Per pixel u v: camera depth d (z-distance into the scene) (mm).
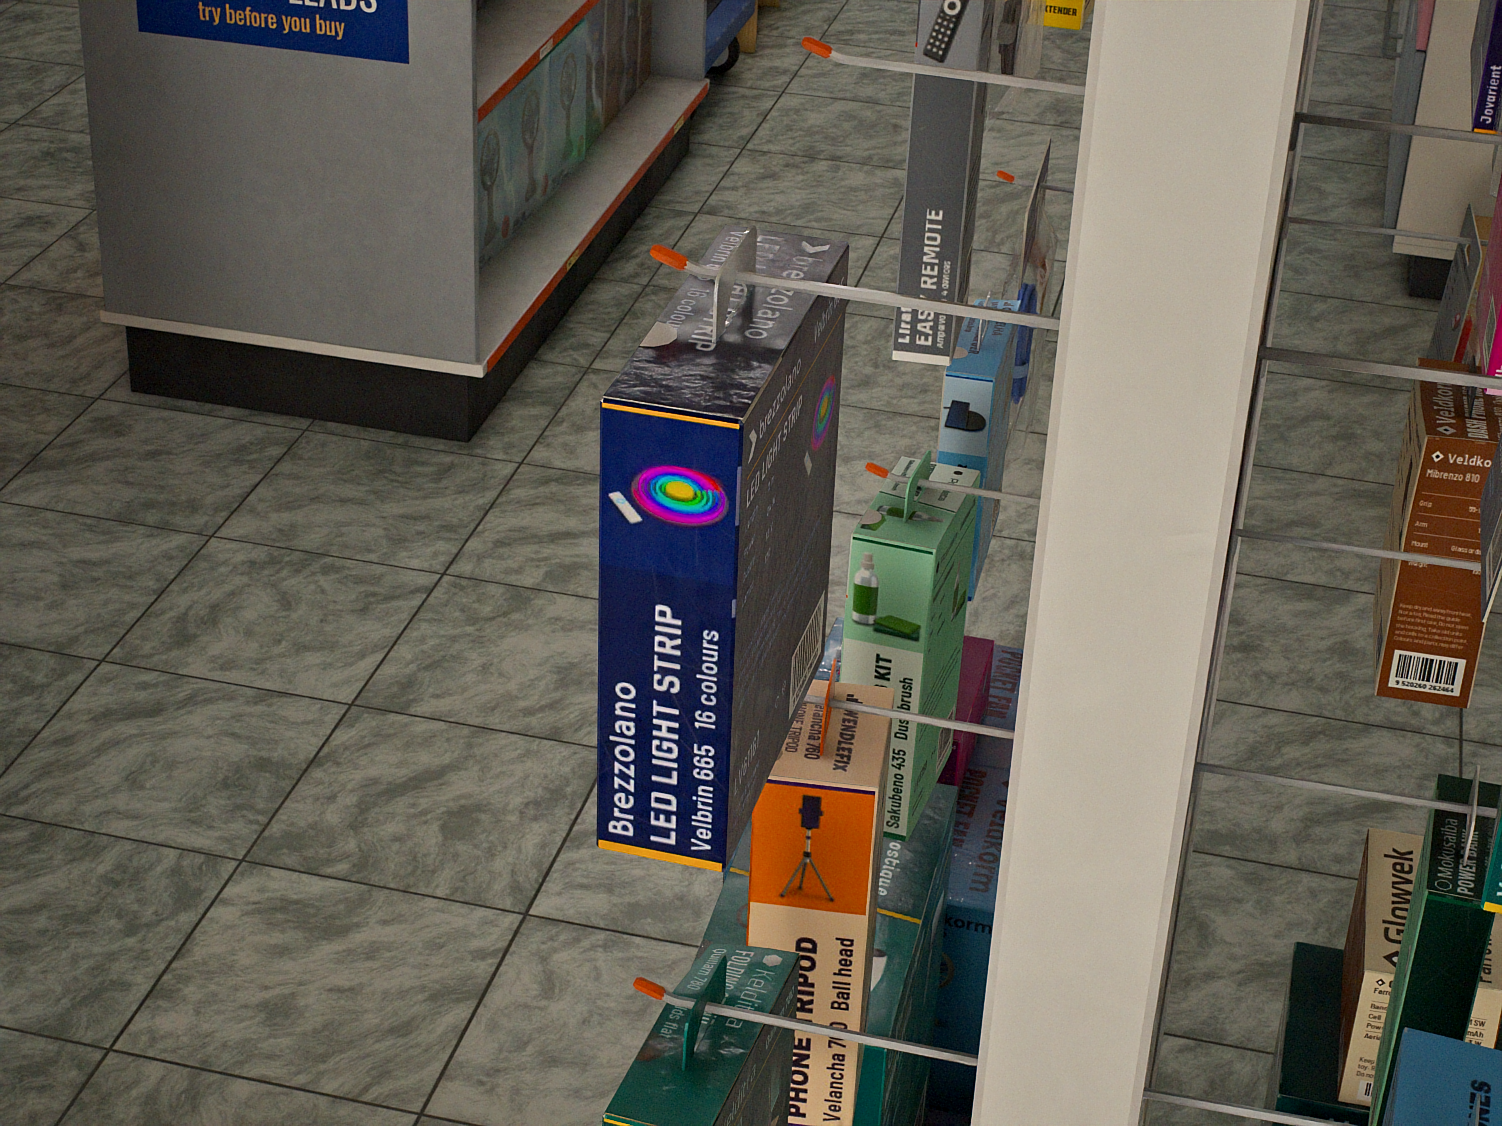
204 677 3215
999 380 1516
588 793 3032
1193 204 629
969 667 1875
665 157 4683
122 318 3807
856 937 1171
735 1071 960
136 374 3873
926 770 1407
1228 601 1959
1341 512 3712
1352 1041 1651
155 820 2950
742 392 782
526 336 3996
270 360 3803
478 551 3515
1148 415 659
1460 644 1491
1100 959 745
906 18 5602
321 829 2949
